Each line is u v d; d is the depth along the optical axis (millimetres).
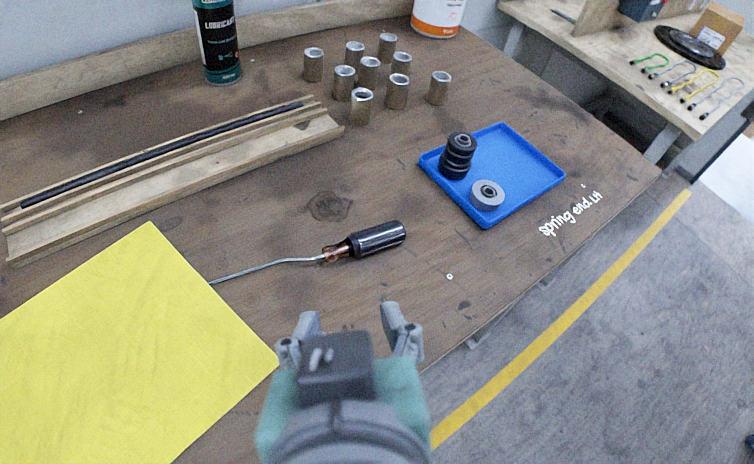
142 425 325
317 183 541
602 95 2381
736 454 1182
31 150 507
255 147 554
